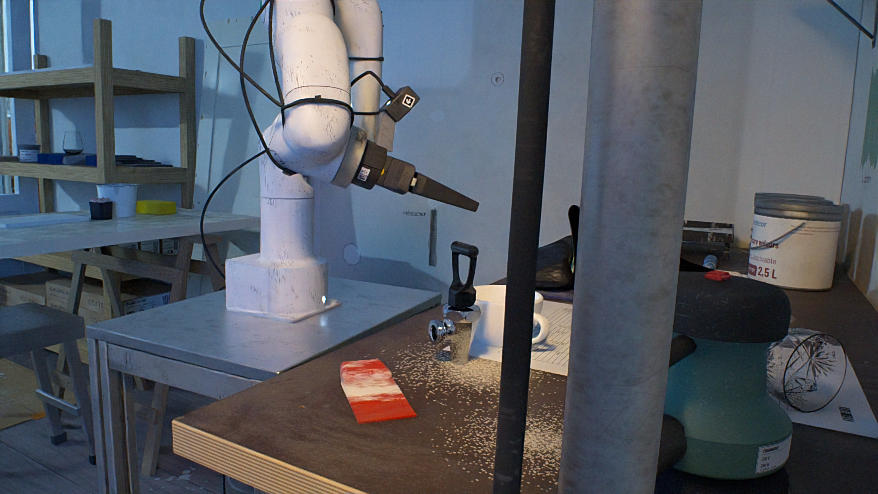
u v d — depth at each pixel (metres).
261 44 2.349
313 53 0.644
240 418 0.480
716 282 0.392
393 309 0.935
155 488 1.735
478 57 1.954
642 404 0.136
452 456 0.434
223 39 2.442
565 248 1.047
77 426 2.090
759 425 0.369
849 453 0.451
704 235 1.350
